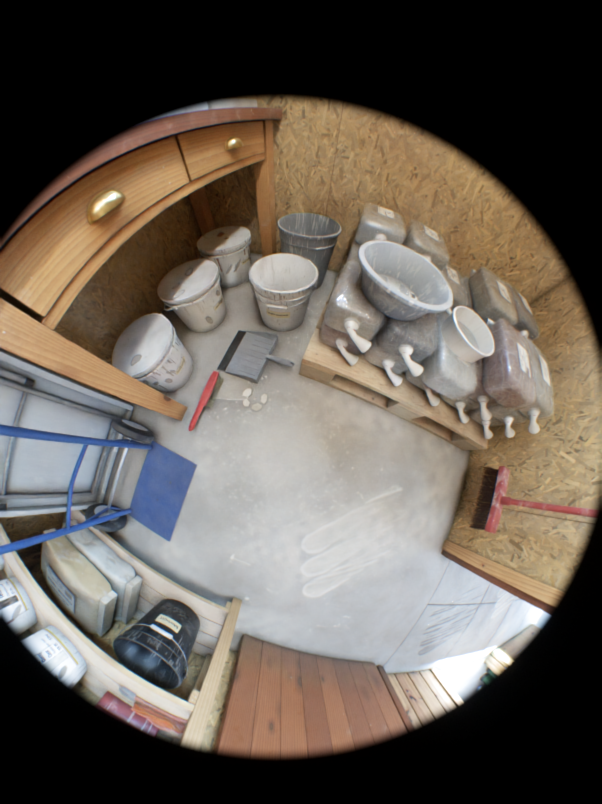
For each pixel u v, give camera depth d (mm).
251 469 729
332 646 565
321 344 655
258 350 810
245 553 671
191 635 428
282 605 623
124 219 185
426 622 552
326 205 533
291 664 472
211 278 592
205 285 586
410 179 278
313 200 527
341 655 548
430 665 464
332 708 264
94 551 500
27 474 351
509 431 425
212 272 599
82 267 180
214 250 628
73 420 513
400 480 702
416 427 737
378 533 667
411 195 337
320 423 752
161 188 193
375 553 652
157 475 724
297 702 288
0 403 236
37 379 341
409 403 610
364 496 697
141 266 605
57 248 118
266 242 760
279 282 744
